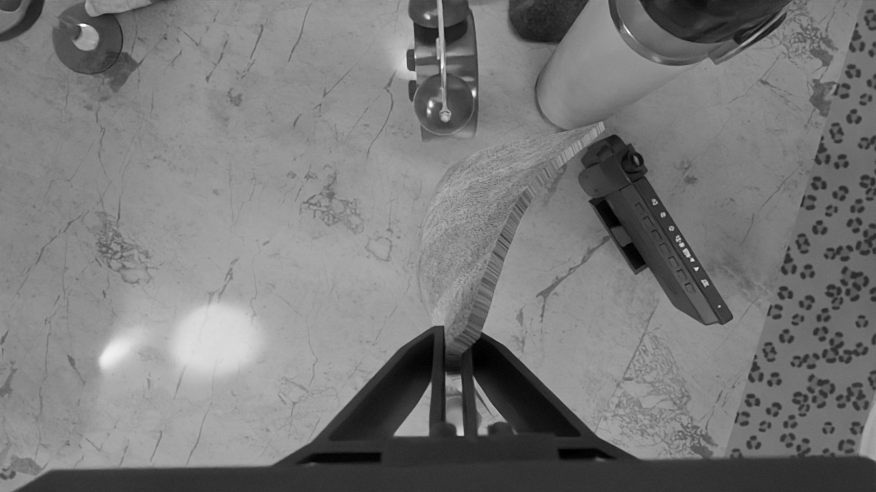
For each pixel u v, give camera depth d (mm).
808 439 473
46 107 443
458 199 190
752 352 466
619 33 250
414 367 114
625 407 467
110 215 449
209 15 441
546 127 452
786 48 452
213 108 446
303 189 451
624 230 439
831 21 451
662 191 457
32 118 443
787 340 467
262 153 449
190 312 455
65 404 457
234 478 52
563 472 51
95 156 446
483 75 448
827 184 460
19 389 456
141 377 457
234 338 457
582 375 465
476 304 101
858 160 459
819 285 465
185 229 451
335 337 459
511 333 461
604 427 468
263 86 445
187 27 442
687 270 371
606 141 366
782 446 473
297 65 445
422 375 119
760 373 468
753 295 463
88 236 450
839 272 465
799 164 458
